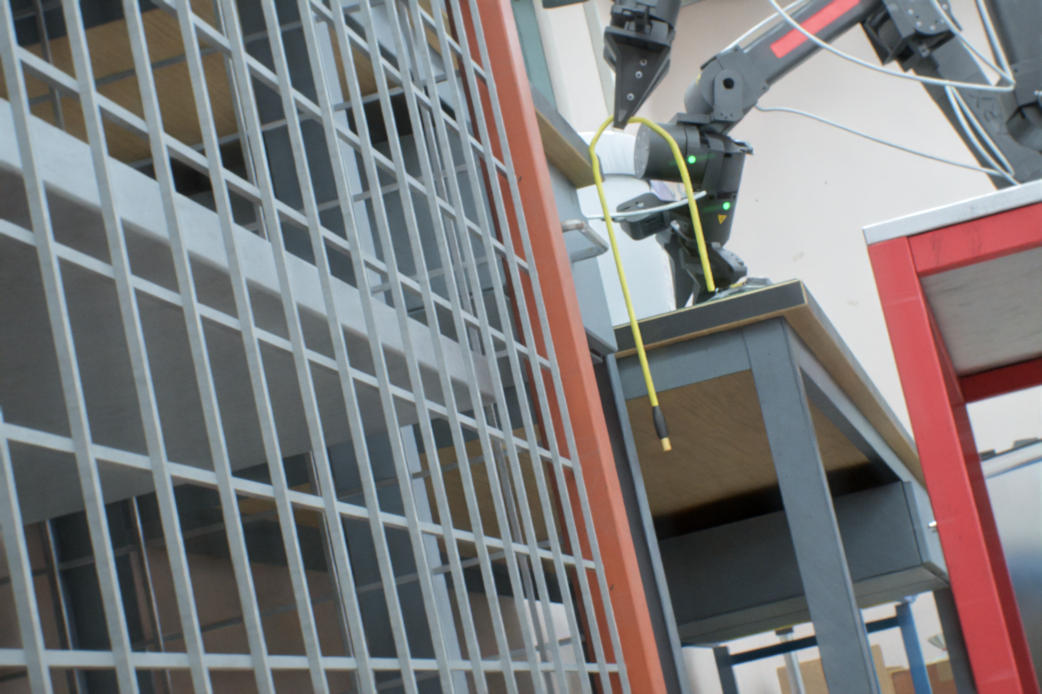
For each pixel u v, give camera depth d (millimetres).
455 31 1306
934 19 2748
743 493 3776
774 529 3726
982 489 2956
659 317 2285
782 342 2278
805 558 2248
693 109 2709
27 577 530
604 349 2153
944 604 4533
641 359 2184
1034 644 5172
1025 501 5166
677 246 2753
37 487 1208
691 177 2666
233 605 3040
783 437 2267
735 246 8937
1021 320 2644
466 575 3895
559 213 2055
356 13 1549
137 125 691
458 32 1212
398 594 1365
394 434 880
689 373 2293
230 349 991
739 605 3722
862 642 2228
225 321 725
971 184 8790
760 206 8937
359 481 1378
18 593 529
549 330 1236
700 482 3494
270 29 856
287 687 3166
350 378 835
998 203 2017
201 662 623
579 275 2076
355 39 987
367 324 887
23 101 599
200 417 1123
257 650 672
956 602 1982
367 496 827
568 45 7232
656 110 9065
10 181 698
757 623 4209
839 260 8852
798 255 8885
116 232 643
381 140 1975
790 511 2256
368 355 1069
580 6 7721
